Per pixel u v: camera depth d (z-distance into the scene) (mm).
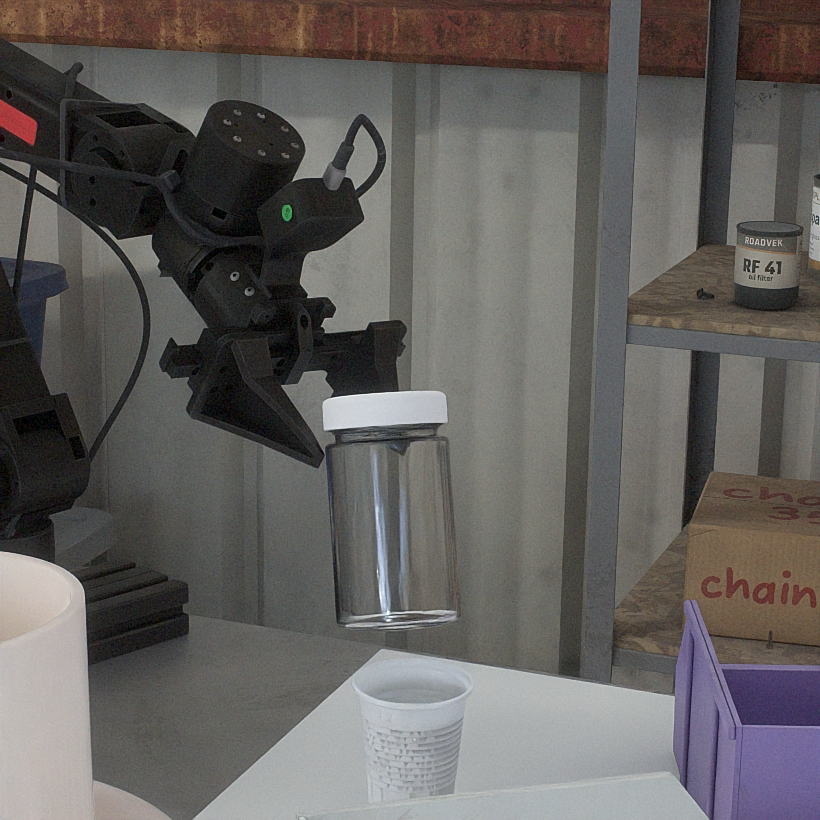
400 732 1138
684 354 3074
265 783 1253
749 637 2431
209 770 1275
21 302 2940
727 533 2404
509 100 3082
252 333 1124
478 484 3261
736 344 2288
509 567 3270
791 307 2379
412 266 3241
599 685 1412
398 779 1149
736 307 2374
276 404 1117
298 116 3222
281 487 3391
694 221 3019
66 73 1351
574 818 986
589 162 3077
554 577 3245
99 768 1276
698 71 2764
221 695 1391
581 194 3084
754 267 2339
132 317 3422
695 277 2547
